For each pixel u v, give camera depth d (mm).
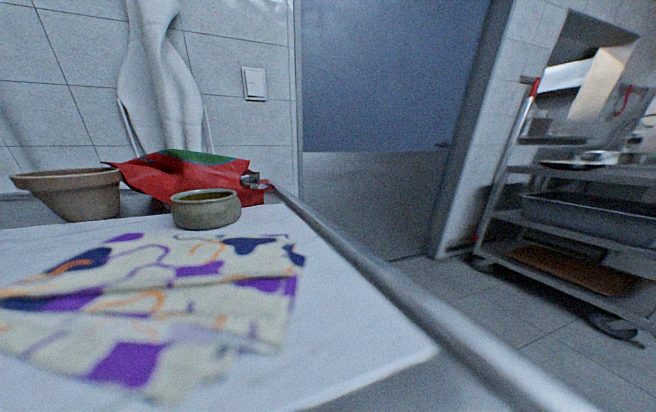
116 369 113
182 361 114
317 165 1036
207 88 691
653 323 816
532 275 1130
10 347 125
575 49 3013
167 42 589
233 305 146
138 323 136
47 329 134
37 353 122
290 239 276
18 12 508
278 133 822
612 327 923
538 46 1082
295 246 250
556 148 1470
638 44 1347
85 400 103
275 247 222
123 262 194
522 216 1194
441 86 1096
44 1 515
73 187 299
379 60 937
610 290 994
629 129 1748
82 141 639
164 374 110
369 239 1367
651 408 683
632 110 1644
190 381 106
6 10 502
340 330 142
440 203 1416
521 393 100
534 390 99
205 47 649
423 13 920
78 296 153
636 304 924
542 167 1212
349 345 132
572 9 1057
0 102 555
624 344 901
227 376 114
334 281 193
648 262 1523
